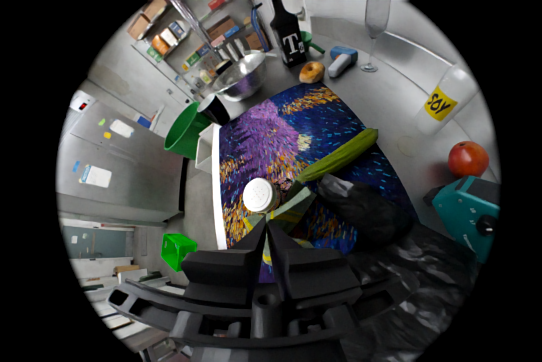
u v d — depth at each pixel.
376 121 0.212
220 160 0.350
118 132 0.952
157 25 0.769
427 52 0.117
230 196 0.293
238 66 0.393
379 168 0.188
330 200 0.176
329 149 0.234
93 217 0.811
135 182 1.099
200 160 0.821
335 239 0.185
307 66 0.298
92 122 0.638
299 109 0.294
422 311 0.064
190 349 0.539
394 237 0.132
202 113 0.325
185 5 0.708
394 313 0.087
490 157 0.081
